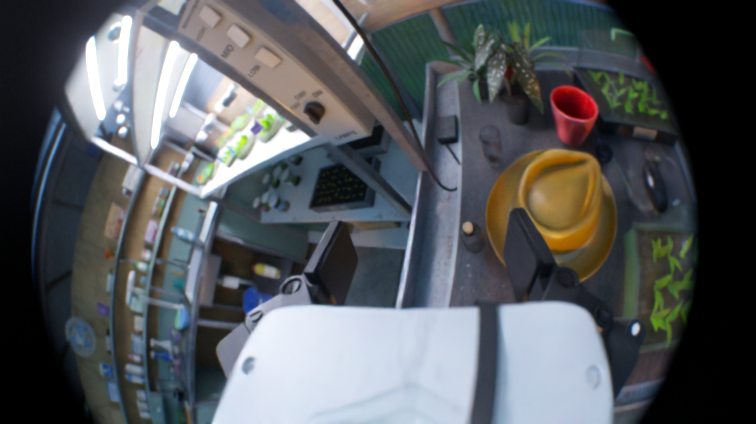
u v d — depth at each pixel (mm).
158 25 98
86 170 997
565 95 259
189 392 877
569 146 303
